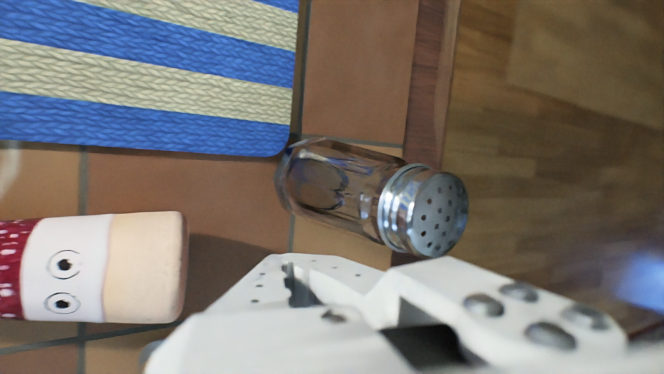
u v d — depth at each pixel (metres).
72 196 0.165
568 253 1.421
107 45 0.161
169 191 0.185
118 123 0.167
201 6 0.178
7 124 0.148
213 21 0.182
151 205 0.182
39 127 0.153
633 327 1.868
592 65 1.315
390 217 0.140
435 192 0.134
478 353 0.050
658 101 1.637
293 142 0.216
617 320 1.753
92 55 0.159
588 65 1.302
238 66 0.191
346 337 0.053
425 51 0.259
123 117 0.168
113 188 0.173
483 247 1.145
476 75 1.018
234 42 0.188
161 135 0.177
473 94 1.023
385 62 0.241
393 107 0.250
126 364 0.187
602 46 1.331
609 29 1.339
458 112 1.003
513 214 1.201
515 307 0.056
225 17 0.184
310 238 0.231
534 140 1.201
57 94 0.155
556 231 1.353
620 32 1.382
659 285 1.971
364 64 0.233
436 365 0.053
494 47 1.039
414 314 0.072
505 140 1.124
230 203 0.202
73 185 0.165
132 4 0.164
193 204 0.192
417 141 0.267
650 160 1.683
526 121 1.164
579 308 0.054
